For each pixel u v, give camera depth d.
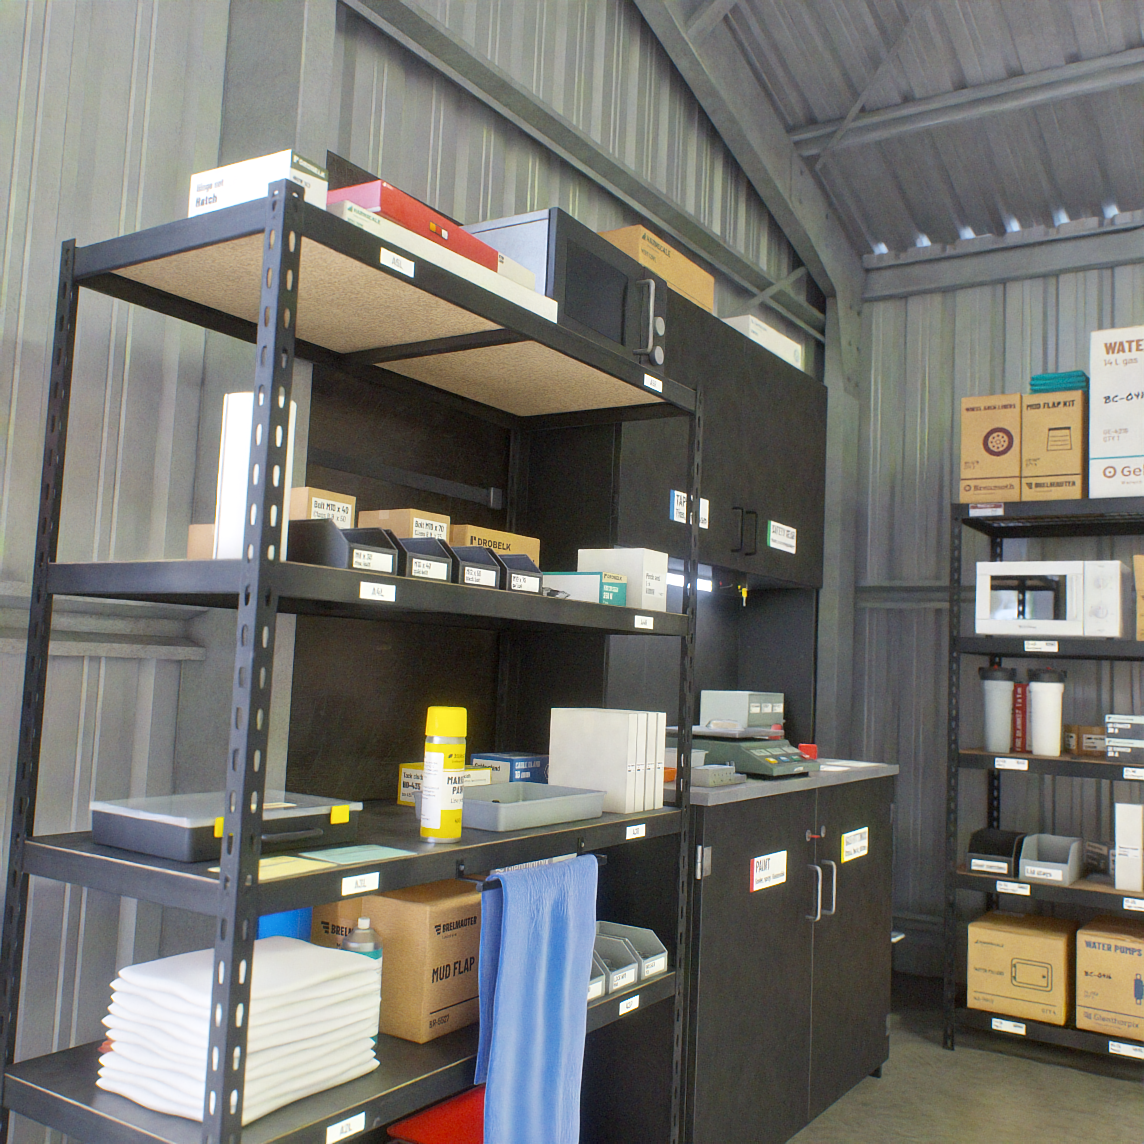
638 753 2.324
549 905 1.879
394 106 2.767
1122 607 3.727
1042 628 3.780
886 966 3.467
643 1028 2.498
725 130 4.071
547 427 2.709
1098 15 3.712
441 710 1.829
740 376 3.229
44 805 1.992
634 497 2.725
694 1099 2.418
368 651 2.465
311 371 2.221
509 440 2.901
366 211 1.684
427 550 1.823
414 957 1.862
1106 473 3.694
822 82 4.214
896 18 3.873
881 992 3.426
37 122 1.999
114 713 2.109
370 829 1.922
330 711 2.369
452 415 2.712
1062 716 4.517
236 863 1.415
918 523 4.908
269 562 1.463
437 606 1.738
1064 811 4.479
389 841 1.804
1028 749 3.967
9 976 1.650
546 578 2.329
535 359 2.220
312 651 2.329
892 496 4.994
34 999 1.972
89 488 2.072
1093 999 3.587
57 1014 2.010
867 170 4.622
